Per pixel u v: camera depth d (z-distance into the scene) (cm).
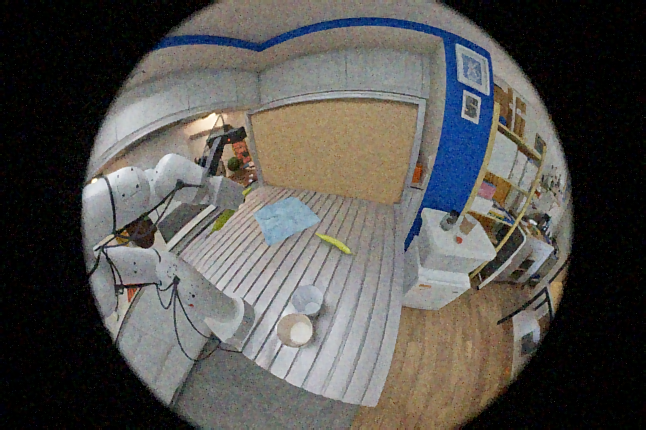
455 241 61.6
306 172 86.1
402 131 52.3
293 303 30.4
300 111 62.3
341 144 67.6
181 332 45.6
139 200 7.6
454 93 38.5
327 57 69.1
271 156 87.2
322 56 69.1
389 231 61.9
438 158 68.3
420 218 99.0
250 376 57.6
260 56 57.8
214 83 56.6
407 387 47.1
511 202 66.8
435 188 80.6
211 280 42.3
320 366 24.3
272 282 44.3
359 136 61.8
